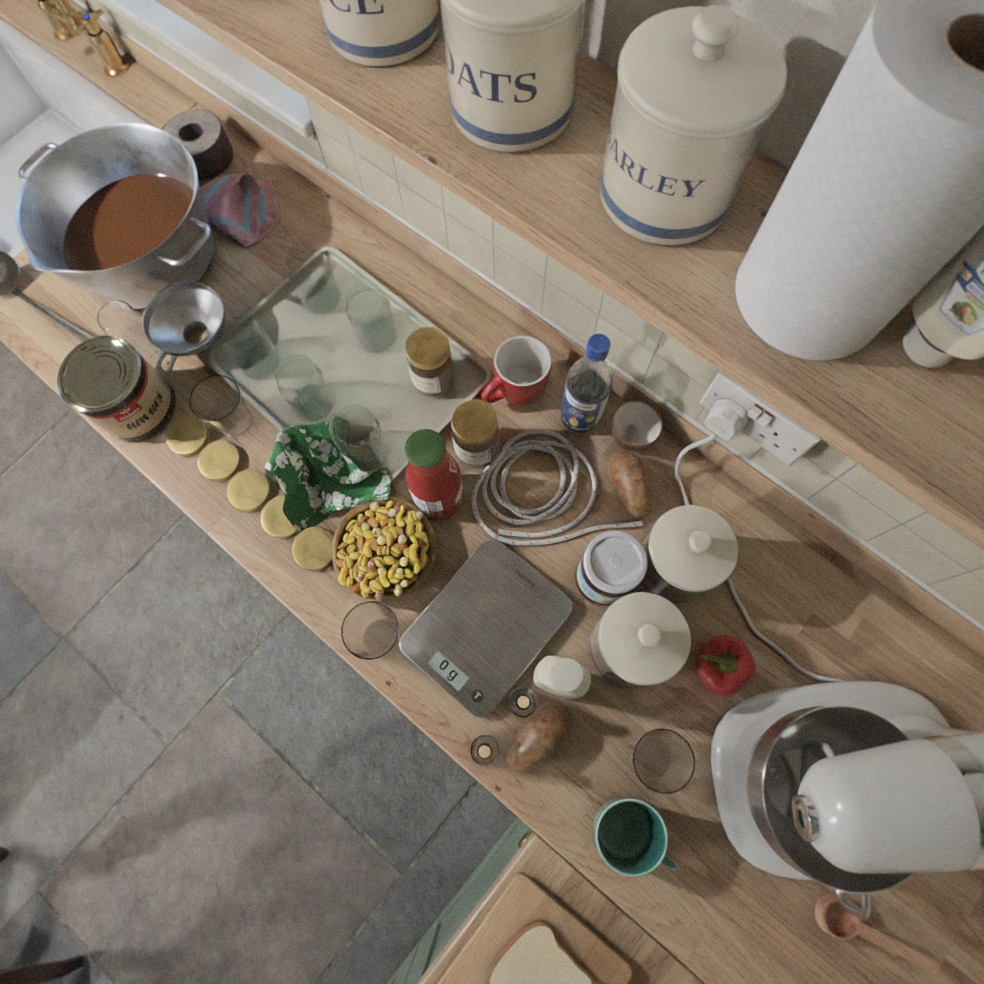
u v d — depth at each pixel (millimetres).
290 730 1849
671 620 879
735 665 926
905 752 655
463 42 528
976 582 865
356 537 1022
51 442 2147
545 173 610
